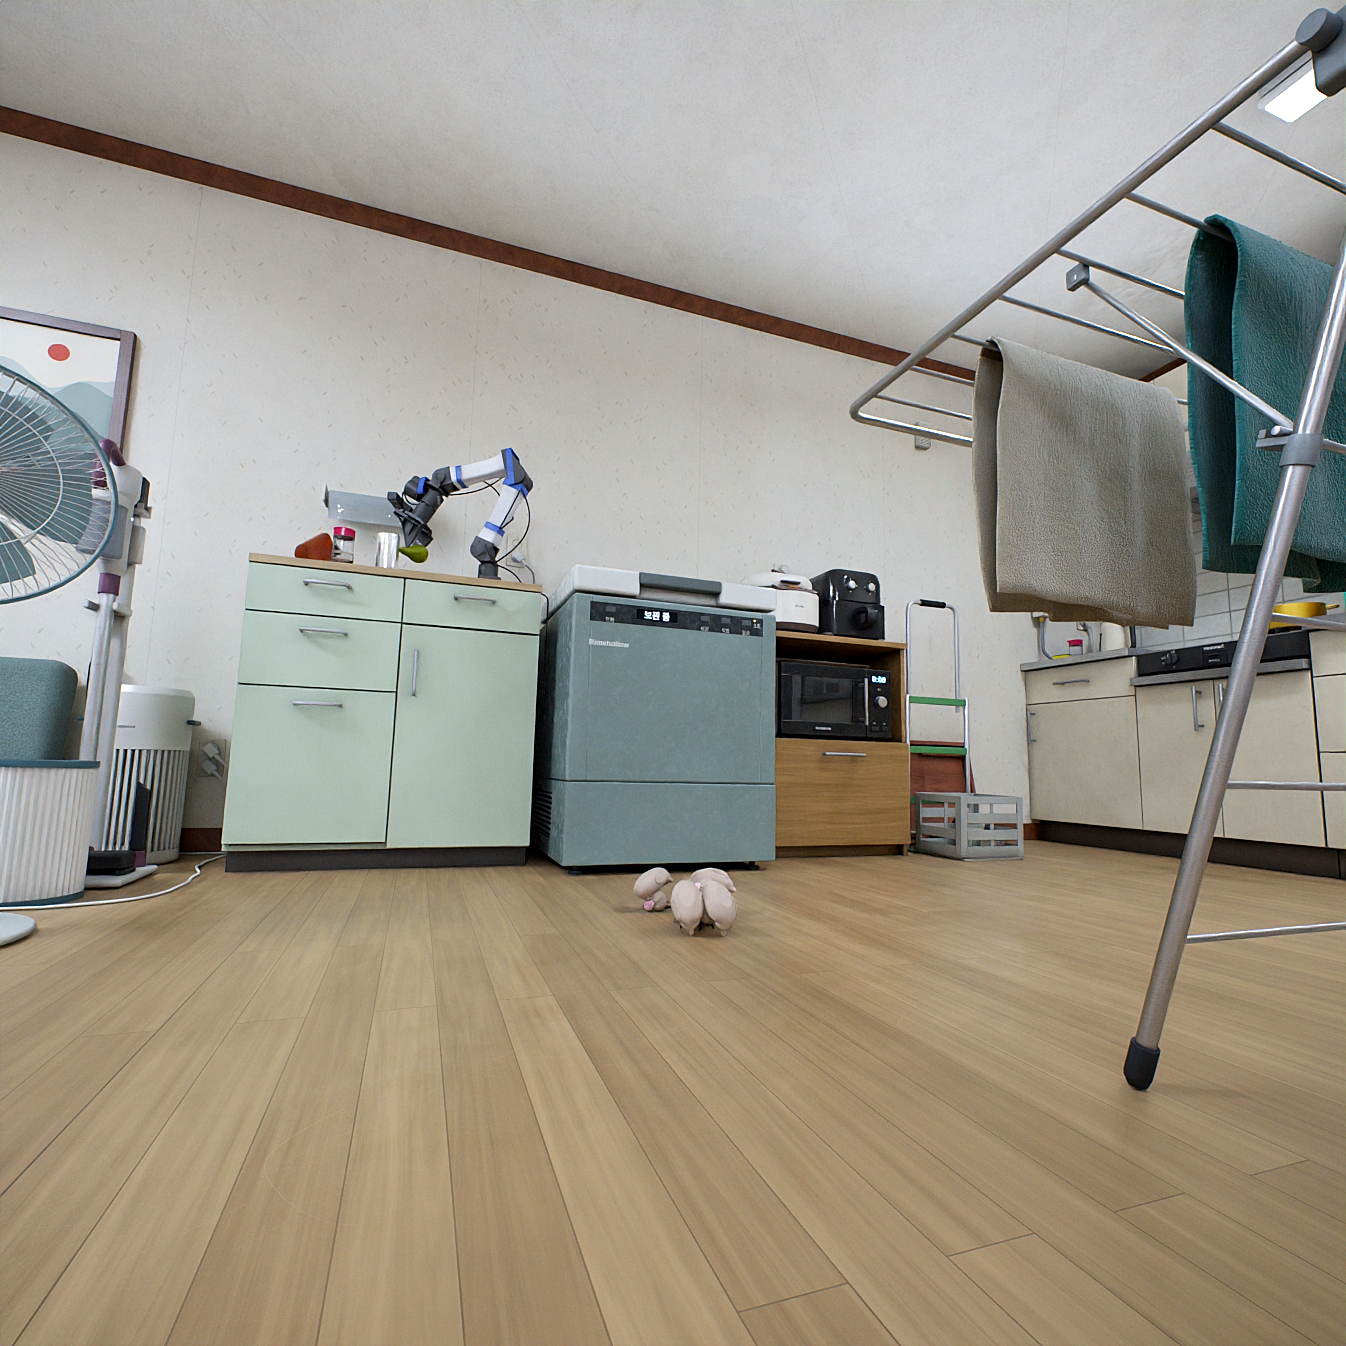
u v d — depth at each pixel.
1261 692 2.423
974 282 2.799
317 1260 0.428
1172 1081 0.711
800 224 2.523
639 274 2.801
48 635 2.079
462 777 1.997
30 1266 0.417
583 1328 0.381
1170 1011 0.924
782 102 2.062
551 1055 0.736
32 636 2.065
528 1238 0.452
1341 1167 0.560
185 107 2.127
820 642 2.539
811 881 1.917
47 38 1.931
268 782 1.829
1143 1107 0.653
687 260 2.717
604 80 2.010
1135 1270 0.437
